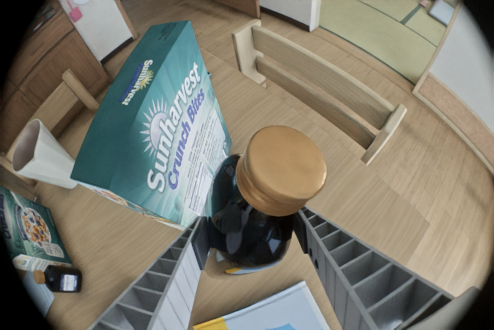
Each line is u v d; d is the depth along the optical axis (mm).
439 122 1290
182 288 71
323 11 1891
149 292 59
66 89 544
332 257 66
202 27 1914
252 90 551
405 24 1798
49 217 441
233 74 580
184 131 265
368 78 1487
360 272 62
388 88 1439
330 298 65
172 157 243
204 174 350
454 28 772
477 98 915
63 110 574
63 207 468
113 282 385
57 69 1200
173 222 267
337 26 1768
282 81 633
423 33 1737
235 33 531
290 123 502
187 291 75
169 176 241
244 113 524
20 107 1065
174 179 253
